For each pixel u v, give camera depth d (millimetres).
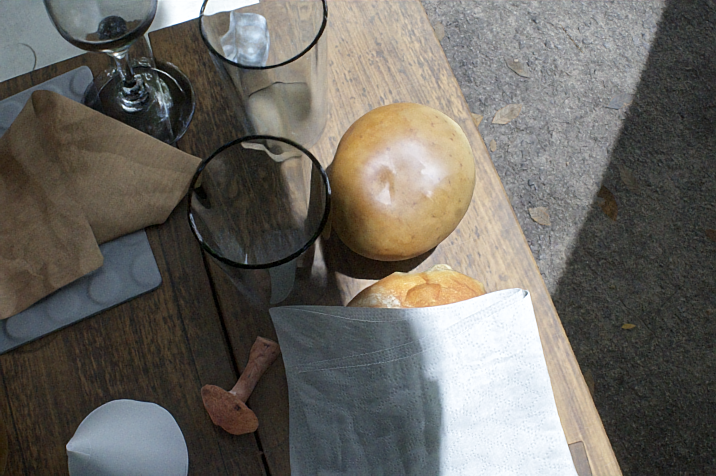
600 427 442
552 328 463
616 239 1436
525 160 1493
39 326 458
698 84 1554
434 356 387
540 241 1435
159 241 483
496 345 397
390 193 425
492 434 407
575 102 1537
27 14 790
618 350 1362
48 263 457
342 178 428
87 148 477
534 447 415
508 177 1480
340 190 429
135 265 472
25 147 467
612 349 1363
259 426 444
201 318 466
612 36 1594
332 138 507
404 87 521
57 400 448
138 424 410
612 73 1562
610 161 1492
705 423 1313
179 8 788
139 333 463
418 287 423
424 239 432
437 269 444
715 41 1592
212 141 507
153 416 430
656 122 1522
